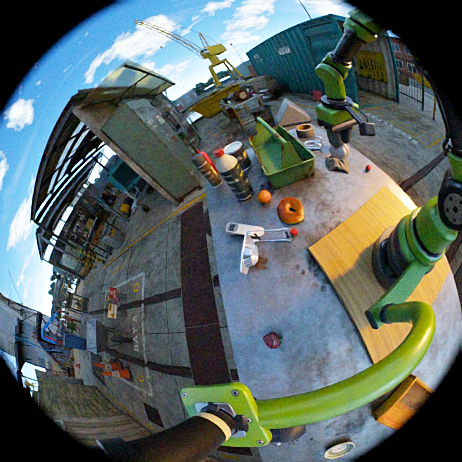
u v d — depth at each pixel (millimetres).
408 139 825
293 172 493
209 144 3523
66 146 1509
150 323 1612
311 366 235
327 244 359
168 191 2345
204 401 56
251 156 766
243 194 584
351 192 398
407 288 112
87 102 803
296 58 1905
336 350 227
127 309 1985
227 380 897
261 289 413
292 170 485
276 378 256
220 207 671
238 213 601
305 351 267
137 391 1067
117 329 1891
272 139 727
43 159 852
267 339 301
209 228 1903
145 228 2894
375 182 354
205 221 2007
